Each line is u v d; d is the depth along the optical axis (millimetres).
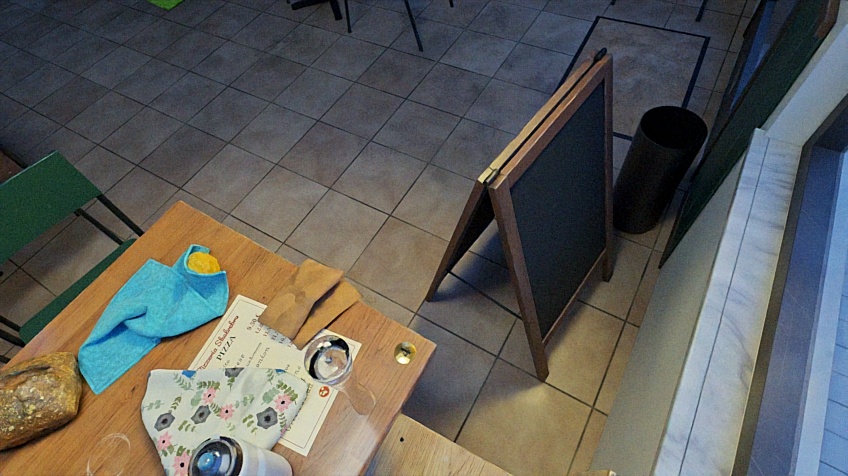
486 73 2431
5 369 921
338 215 1999
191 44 2889
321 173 2150
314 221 1995
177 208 1117
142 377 881
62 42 3069
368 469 1015
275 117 2410
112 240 2053
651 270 1700
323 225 1977
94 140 2459
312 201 2060
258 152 2275
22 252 2069
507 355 1579
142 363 897
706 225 1245
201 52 2827
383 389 821
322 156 2212
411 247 1867
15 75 2901
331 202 2045
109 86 2726
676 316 1122
